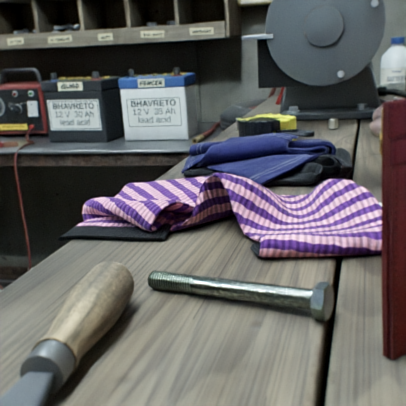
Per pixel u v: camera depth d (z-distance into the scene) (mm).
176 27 1866
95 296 323
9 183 2412
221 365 297
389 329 293
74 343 291
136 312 360
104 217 539
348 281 386
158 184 591
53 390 279
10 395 262
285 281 390
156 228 494
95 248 475
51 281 416
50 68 2230
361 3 920
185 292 376
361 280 386
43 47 1997
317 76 964
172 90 1746
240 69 2052
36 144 1862
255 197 491
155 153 1670
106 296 328
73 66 2205
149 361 305
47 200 2390
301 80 972
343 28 935
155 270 391
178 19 1867
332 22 933
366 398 267
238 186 488
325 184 509
